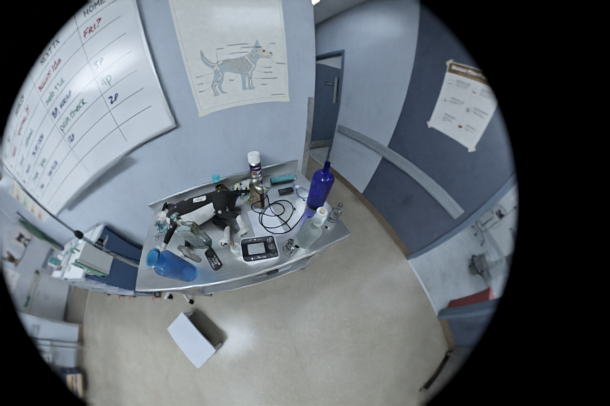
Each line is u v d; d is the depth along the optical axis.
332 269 1.033
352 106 1.093
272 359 0.567
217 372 0.483
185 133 0.485
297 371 0.456
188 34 0.172
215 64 0.300
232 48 0.263
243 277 0.401
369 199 1.378
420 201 0.637
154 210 0.701
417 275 0.628
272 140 0.643
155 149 0.479
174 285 0.383
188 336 0.606
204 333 0.750
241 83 0.388
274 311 0.872
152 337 0.636
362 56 0.537
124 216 0.677
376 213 1.289
